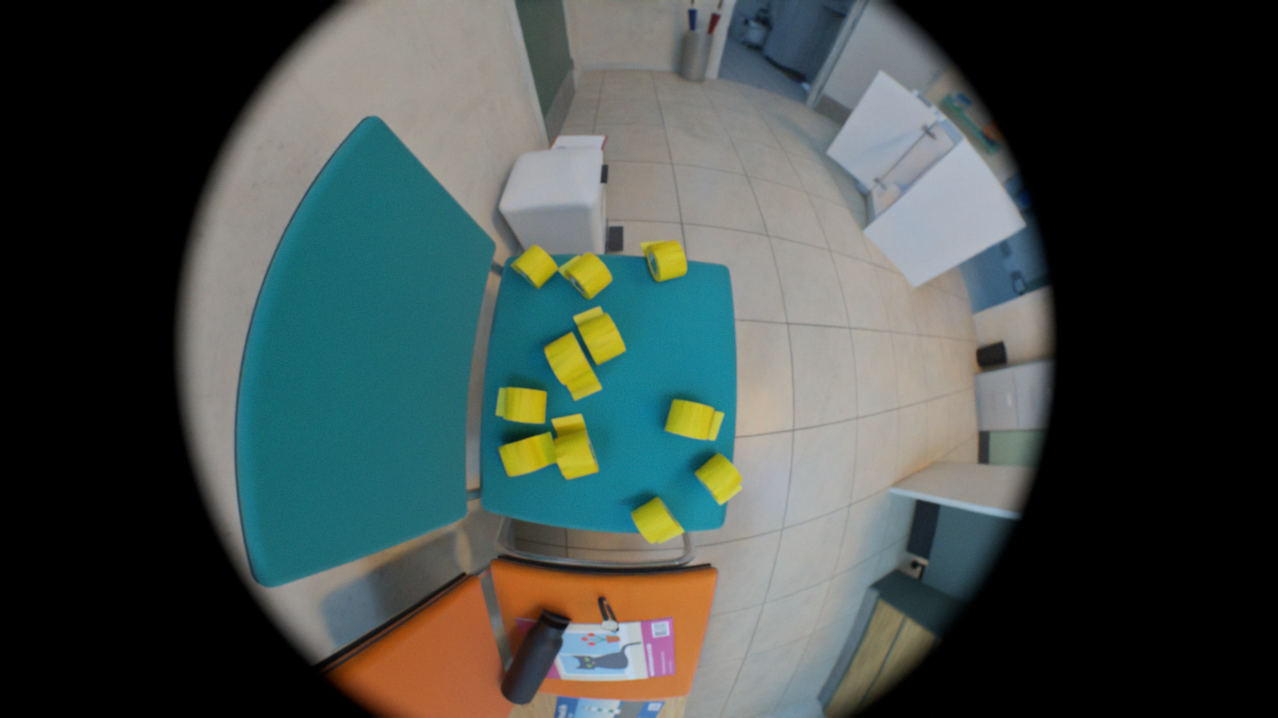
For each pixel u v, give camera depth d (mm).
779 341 863
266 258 93
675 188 1027
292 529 60
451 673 117
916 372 797
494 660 196
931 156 596
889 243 890
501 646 411
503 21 325
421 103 248
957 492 325
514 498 343
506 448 308
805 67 1395
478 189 544
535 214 606
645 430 365
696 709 408
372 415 171
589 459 304
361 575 154
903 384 790
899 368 810
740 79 1450
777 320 881
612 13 891
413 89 213
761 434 792
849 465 731
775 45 1430
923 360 809
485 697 129
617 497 343
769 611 589
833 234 982
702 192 1022
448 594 201
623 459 356
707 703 419
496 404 377
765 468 762
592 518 336
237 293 66
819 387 817
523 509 339
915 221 653
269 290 70
